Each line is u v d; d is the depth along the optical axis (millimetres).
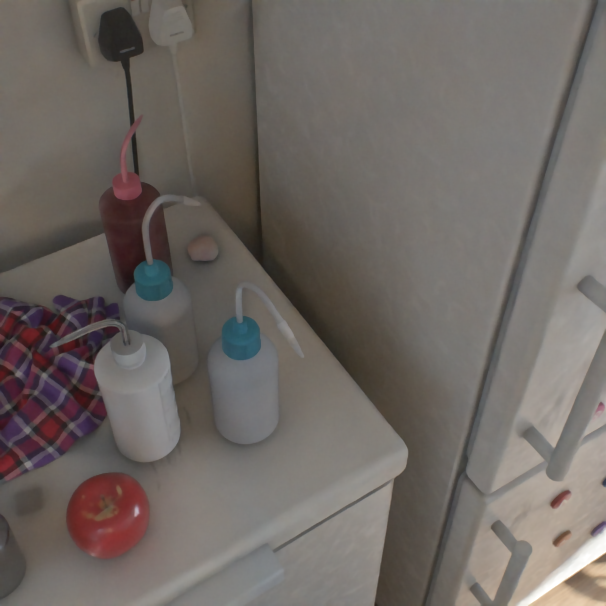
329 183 1115
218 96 1255
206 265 1138
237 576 880
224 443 960
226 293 1105
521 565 1163
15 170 1150
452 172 865
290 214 1269
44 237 1250
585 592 1730
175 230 1180
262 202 1347
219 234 1176
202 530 893
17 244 1233
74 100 1129
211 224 1188
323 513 935
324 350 1047
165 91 1198
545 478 1180
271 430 950
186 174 1320
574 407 902
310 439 963
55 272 1129
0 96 1070
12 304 1039
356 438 965
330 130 1054
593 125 677
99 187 1245
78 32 1054
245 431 927
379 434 968
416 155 909
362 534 1059
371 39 896
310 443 960
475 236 875
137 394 837
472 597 1385
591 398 874
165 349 866
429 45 815
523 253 833
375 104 939
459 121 821
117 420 878
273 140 1214
